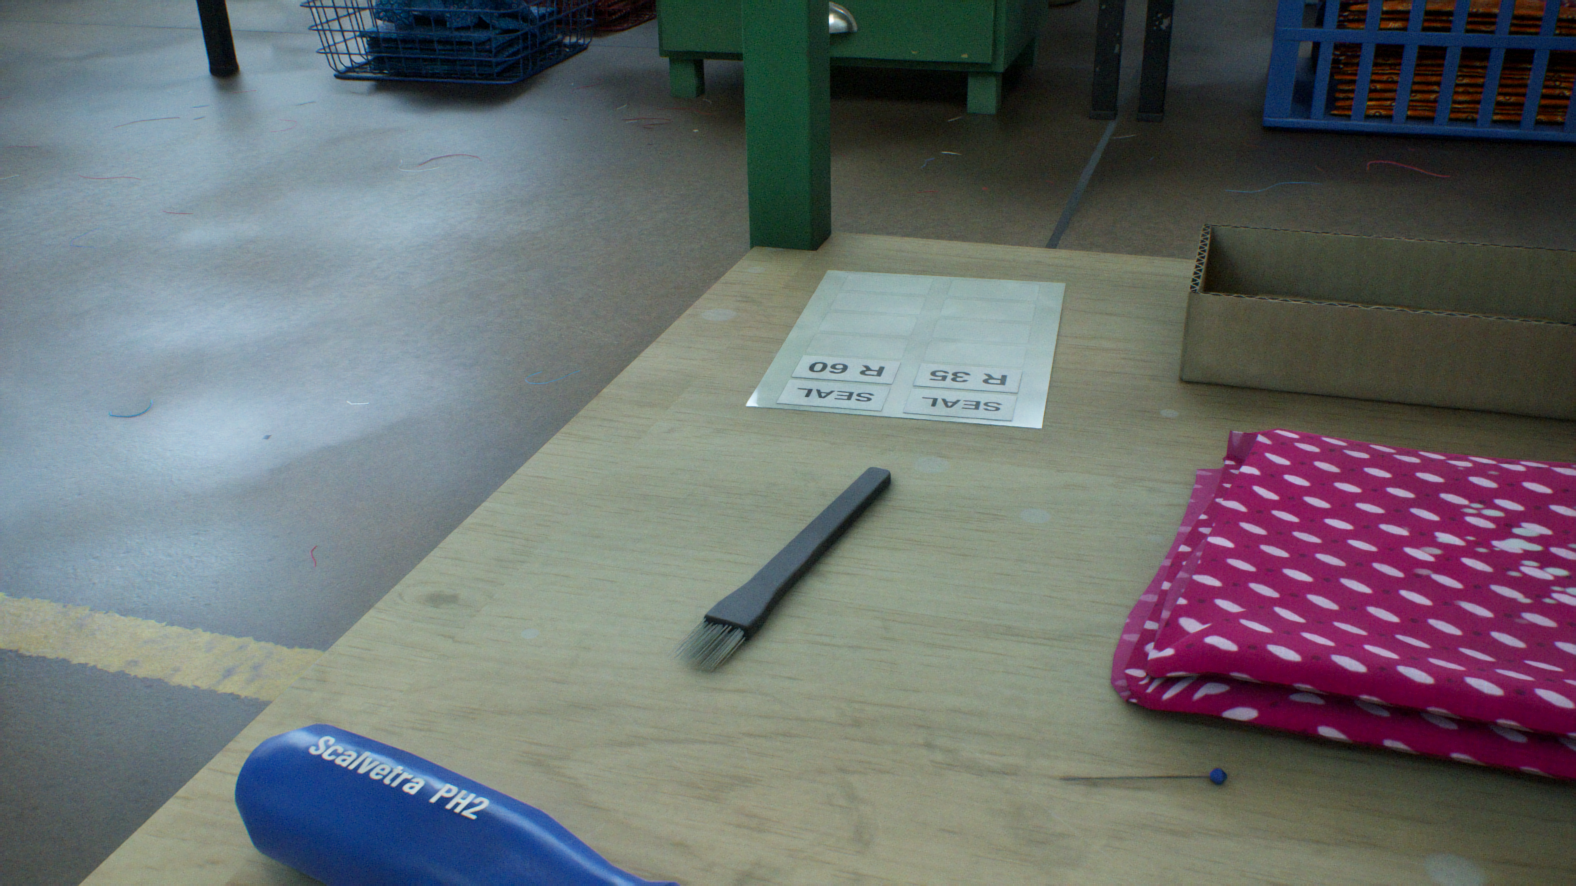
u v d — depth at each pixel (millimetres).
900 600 400
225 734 775
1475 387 495
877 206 1608
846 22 1945
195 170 1808
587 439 496
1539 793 323
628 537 435
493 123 1995
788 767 337
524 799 328
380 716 358
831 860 309
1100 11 1877
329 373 1216
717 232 1537
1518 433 485
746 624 382
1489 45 1736
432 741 348
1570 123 1747
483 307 1349
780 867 307
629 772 336
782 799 326
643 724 352
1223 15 2607
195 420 1137
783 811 323
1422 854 306
